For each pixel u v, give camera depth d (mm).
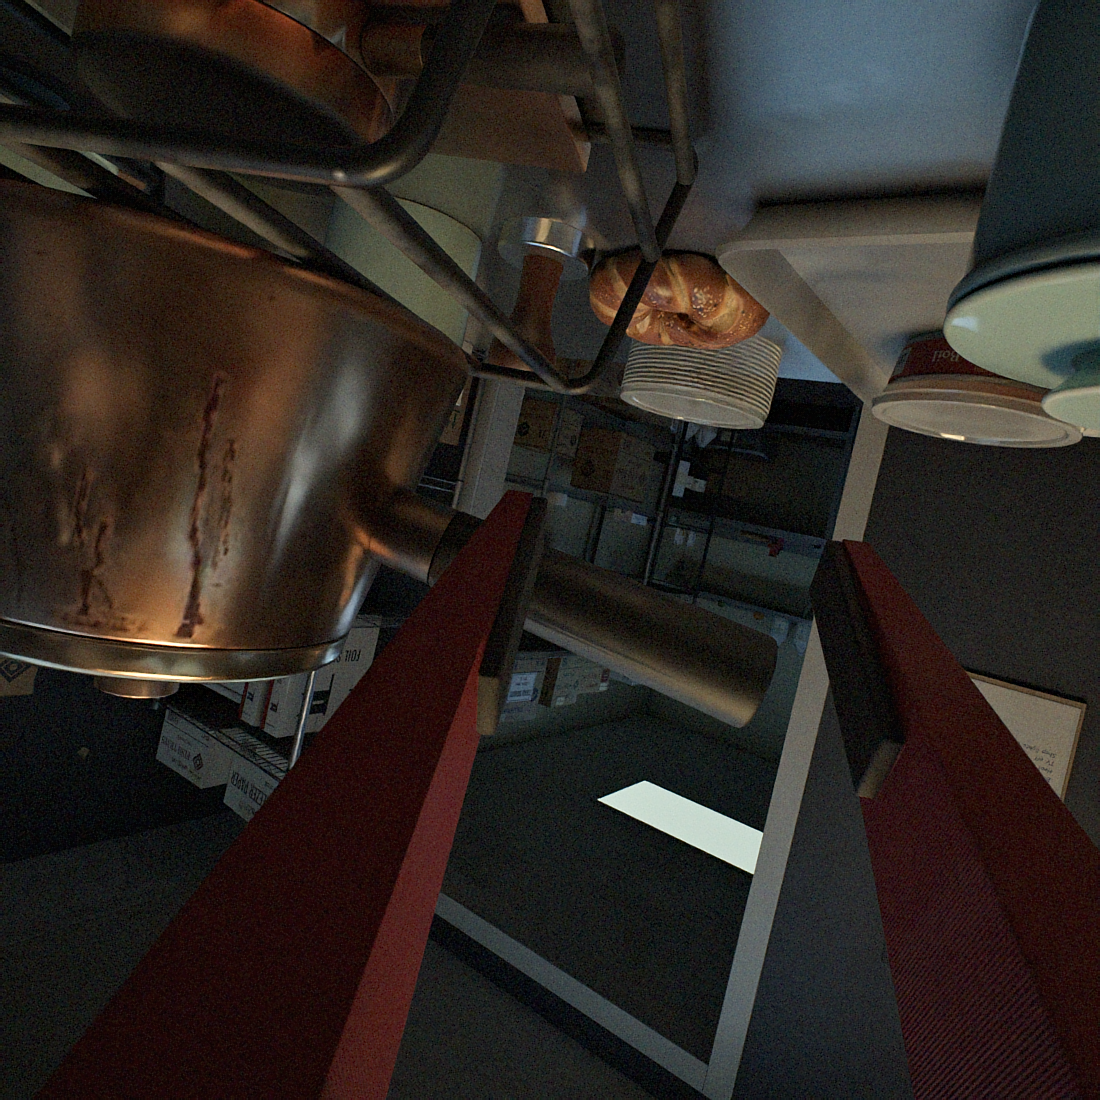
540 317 439
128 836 2557
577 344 719
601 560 4822
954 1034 53
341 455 208
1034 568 1599
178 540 190
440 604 73
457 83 126
